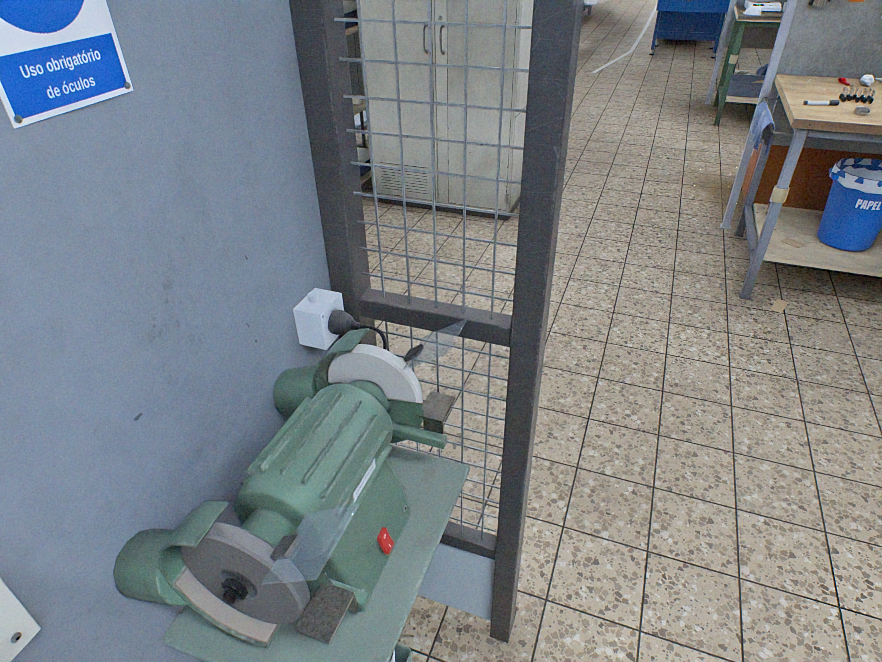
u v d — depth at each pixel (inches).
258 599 24.60
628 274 118.91
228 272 30.07
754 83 193.04
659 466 78.00
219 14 26.07
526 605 62.72
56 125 20.05
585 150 180.15
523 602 63.00
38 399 21.40
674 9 271.13
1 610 20.76
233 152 28.67
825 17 108.40
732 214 133.06
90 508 24.62
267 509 25.66
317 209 37.03
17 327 20.13
